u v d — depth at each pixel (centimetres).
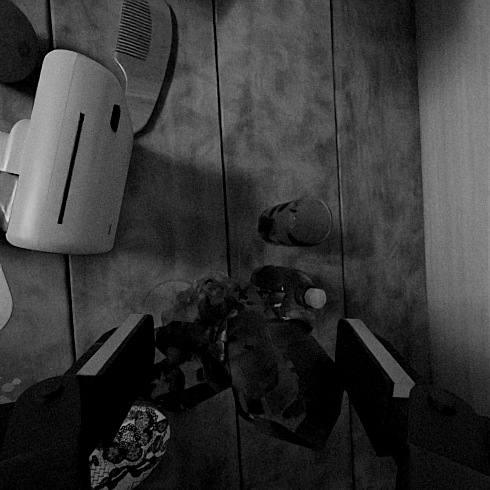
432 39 37.3
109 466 22.5
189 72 28.0
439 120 37.1
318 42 33.2
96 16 25.1
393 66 37.3
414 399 6.1
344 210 34.6
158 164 27.0
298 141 32.3
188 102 28.0
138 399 26.4
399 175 37.7
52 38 24.7
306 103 32.7
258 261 30.7
